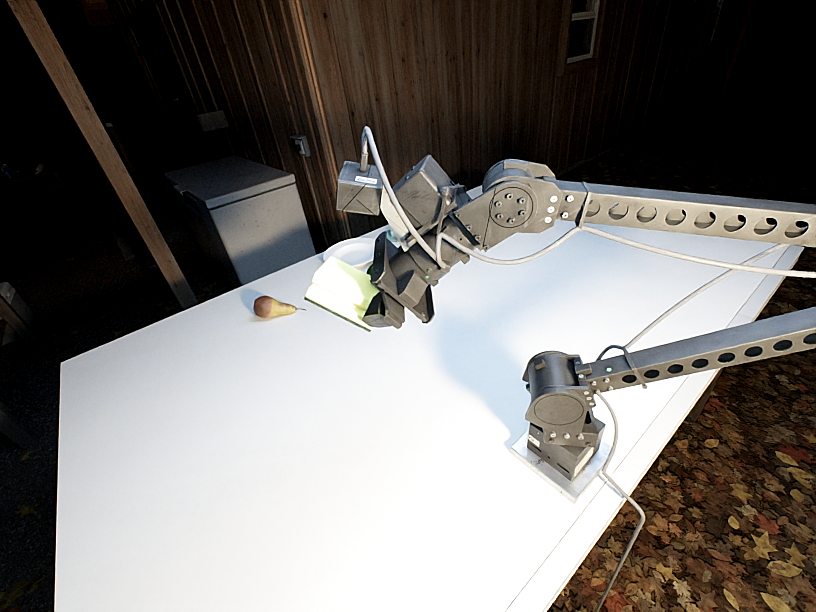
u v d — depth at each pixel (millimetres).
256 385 864
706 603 1108
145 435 779
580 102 4093
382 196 396
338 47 2191
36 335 2695
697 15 5190
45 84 6556
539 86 3538
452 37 2699
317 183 2562
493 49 2995
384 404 774
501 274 1138
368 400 788
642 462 615
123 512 644
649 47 4641
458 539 549
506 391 765
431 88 2745
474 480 620
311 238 2803
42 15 1461
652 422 680
